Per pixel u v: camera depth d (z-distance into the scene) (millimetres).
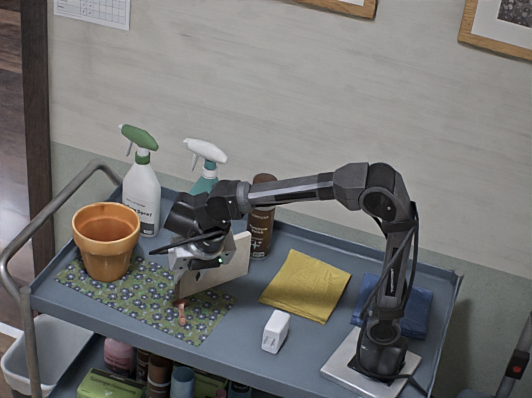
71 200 2275
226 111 1955
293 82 1856
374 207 1357
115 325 1598
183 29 1879
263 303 1741
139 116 2048
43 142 2177
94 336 2087
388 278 1450
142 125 2059
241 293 1761
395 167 1878
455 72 1711
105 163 2007
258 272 1824
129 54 1964
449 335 2073
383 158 1877
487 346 2050
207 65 1908
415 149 1837
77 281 1733
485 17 1608
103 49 1981
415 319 1732
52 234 2356
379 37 1730
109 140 2120
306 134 1914
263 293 1754
